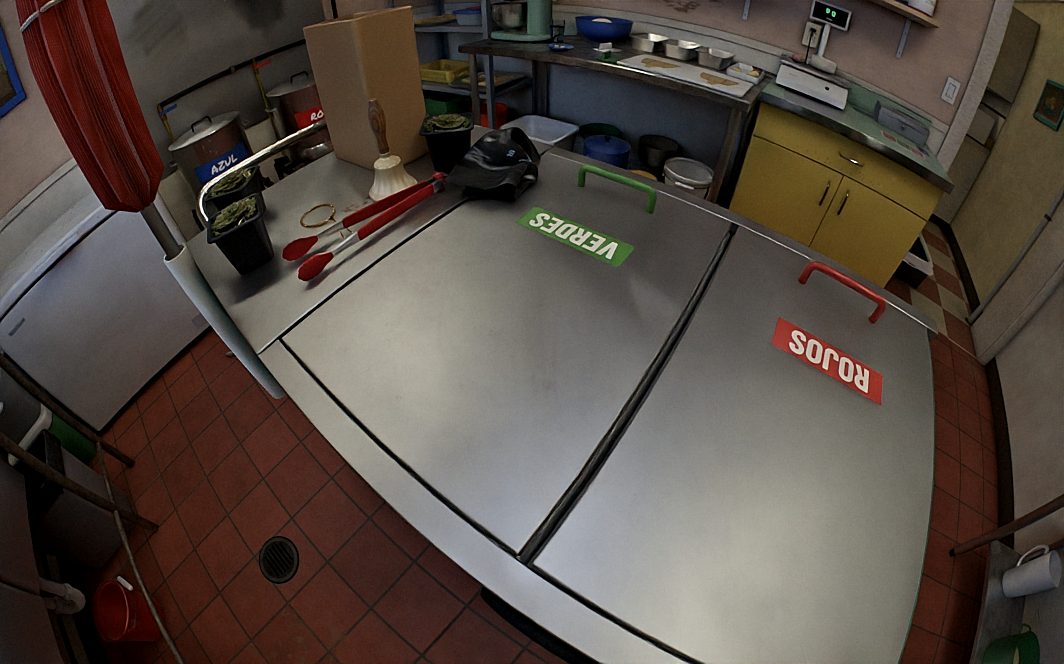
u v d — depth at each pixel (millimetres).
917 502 251
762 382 359
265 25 1436
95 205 888
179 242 1247
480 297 438
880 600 200
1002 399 1094
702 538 265
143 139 340
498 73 2368
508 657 813
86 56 198
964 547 728
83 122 238
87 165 281
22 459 428
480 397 355
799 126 1114
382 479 302
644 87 1916
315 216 563
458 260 480
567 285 450
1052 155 840
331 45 486
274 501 1072
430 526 278
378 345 393
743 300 435
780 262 484
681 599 234
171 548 886
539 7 1482
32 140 678
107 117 267
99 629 482
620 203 567
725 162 1310
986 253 1575
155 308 1244
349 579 935
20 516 331
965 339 1485
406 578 954
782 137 1184
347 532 1032
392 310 426
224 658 685
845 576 223
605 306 428
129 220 1005
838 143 1051
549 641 568
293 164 1814
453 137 585
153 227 421
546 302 432
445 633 853
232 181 515
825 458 298
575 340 398
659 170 2035
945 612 651
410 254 490
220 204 503
